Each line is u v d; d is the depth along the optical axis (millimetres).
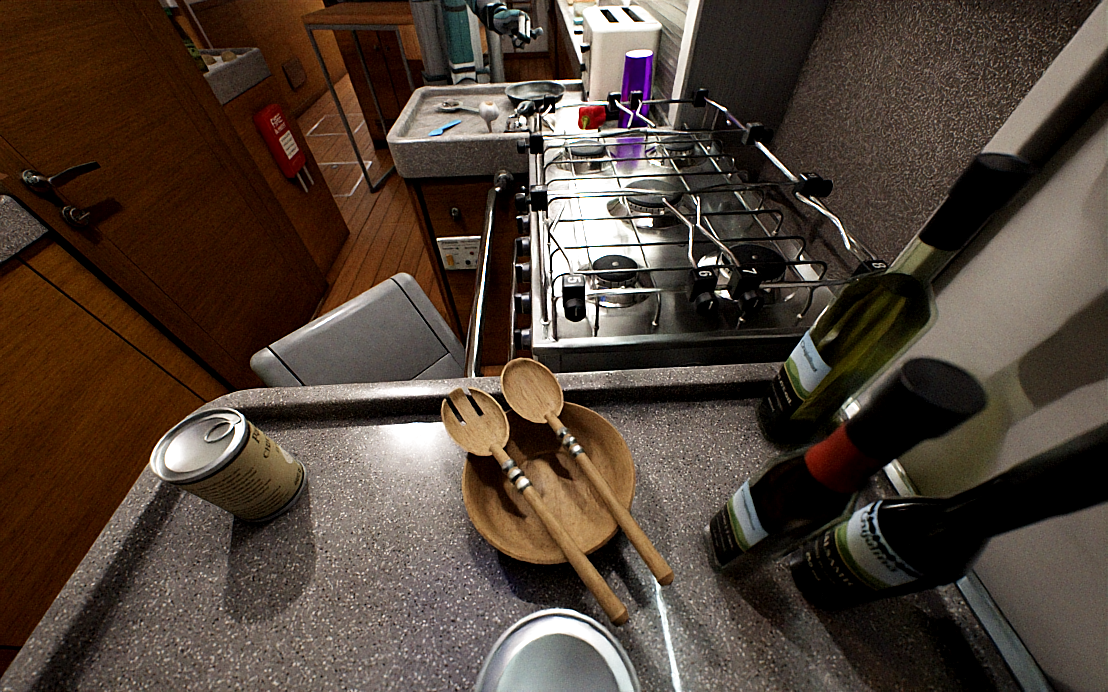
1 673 827
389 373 768
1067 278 267
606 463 415
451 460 444
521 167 1068
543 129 1046
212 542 391
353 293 2121
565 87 1238
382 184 2979
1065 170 265
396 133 1041
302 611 350
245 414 473
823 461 218
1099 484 166
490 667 230
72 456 968
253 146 1705
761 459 436
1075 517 269
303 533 395
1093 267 254
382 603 353
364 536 391
